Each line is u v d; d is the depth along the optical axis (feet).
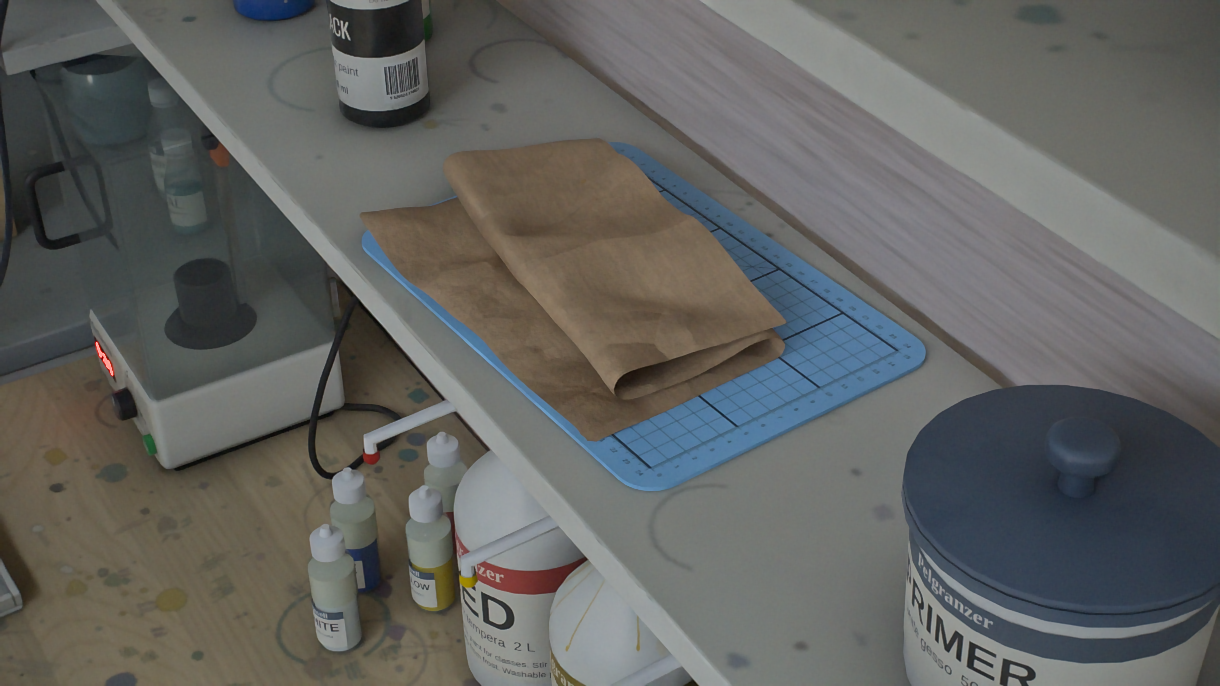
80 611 4.582
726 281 2.920
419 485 4.960
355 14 3.365
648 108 3.638
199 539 4.795
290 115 3.565
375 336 5.539
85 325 5.521
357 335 5.545
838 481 2.632
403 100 3.483
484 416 2.780
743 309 2.885
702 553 2.511
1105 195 1.400
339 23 3.397
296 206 3.294
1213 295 1.332
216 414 4.960
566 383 2.808
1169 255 1.358
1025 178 1.475
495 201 3.143
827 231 3.204
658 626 2.446
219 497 4.933
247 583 4.655
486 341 2.885
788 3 1.694
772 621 2.401
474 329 2.911
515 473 2.741
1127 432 2.223
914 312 3.048
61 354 5.528
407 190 3.323
